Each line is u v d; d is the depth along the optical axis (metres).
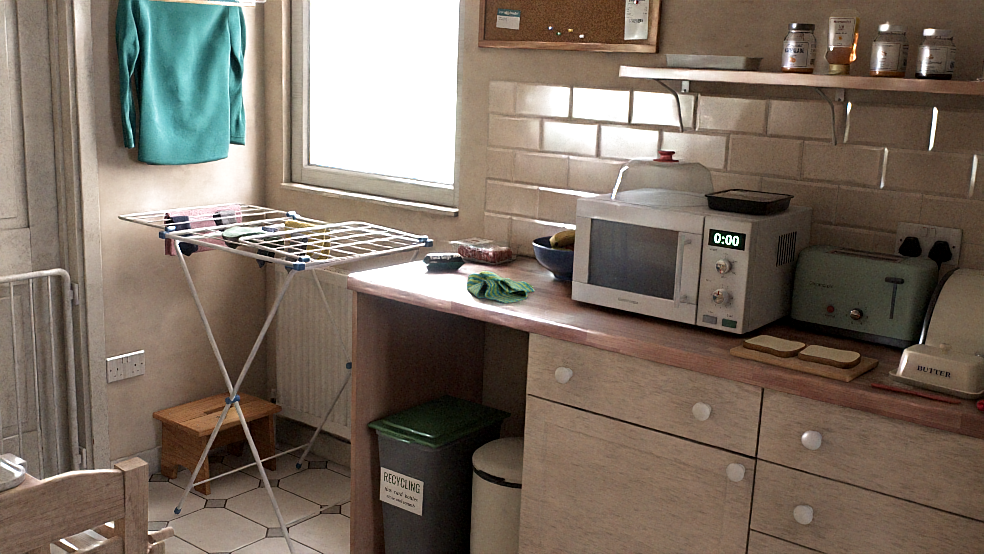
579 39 2.937
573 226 3.049
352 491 2.961
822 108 2.541
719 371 2.160
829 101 2.457
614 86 2.903
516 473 2.736
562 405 2.452
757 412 2.142
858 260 2.308
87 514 1.425
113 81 3.329
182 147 3.489
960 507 1.915
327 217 3.707
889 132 2.451
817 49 2.536
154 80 3.380
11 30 3.138
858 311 2.304
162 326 3.630
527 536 2.578
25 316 3.323
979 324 2.110
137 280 3.519
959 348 2.120
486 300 2.590
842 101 2.510
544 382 2.475
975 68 2.322
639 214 2.418
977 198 2.353
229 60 3.563
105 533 1.606
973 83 2.113
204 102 3.513
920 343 2.161
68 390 3.459
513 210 3.176
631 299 2.465
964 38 2.327
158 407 3.671
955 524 1.925
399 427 2.904
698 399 2.223
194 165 3.627
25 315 3.322
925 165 2.411
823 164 2.560
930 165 2.404
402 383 3.045
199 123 3.518
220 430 3.694
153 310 3.590
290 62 3.762
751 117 2.658
